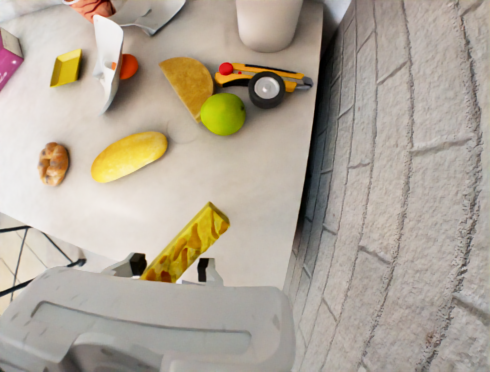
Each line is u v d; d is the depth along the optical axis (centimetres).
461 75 10.3
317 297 30.8
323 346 23.6
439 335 8.8
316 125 52.9
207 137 33.9
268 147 33.8
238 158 33.8
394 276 15.1
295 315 39.2
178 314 10.6
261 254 33.3
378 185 20.8
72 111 34.2
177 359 7.1
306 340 29.8
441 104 12.4
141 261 17.1
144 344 8.5
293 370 30.8
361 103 27.4
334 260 28.2
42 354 6.0
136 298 11.2
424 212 13.3
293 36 33.5
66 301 9.5
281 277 33.1
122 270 15.4
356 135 28.2
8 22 35.4
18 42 34.5
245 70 32.6
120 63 27.9
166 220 33.5
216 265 33.2
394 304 14.0
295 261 49.7
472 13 8.4
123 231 33.4
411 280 13.0
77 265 122.7
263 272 33.2
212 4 34.9
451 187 11.1
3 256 122.5
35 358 6.0
